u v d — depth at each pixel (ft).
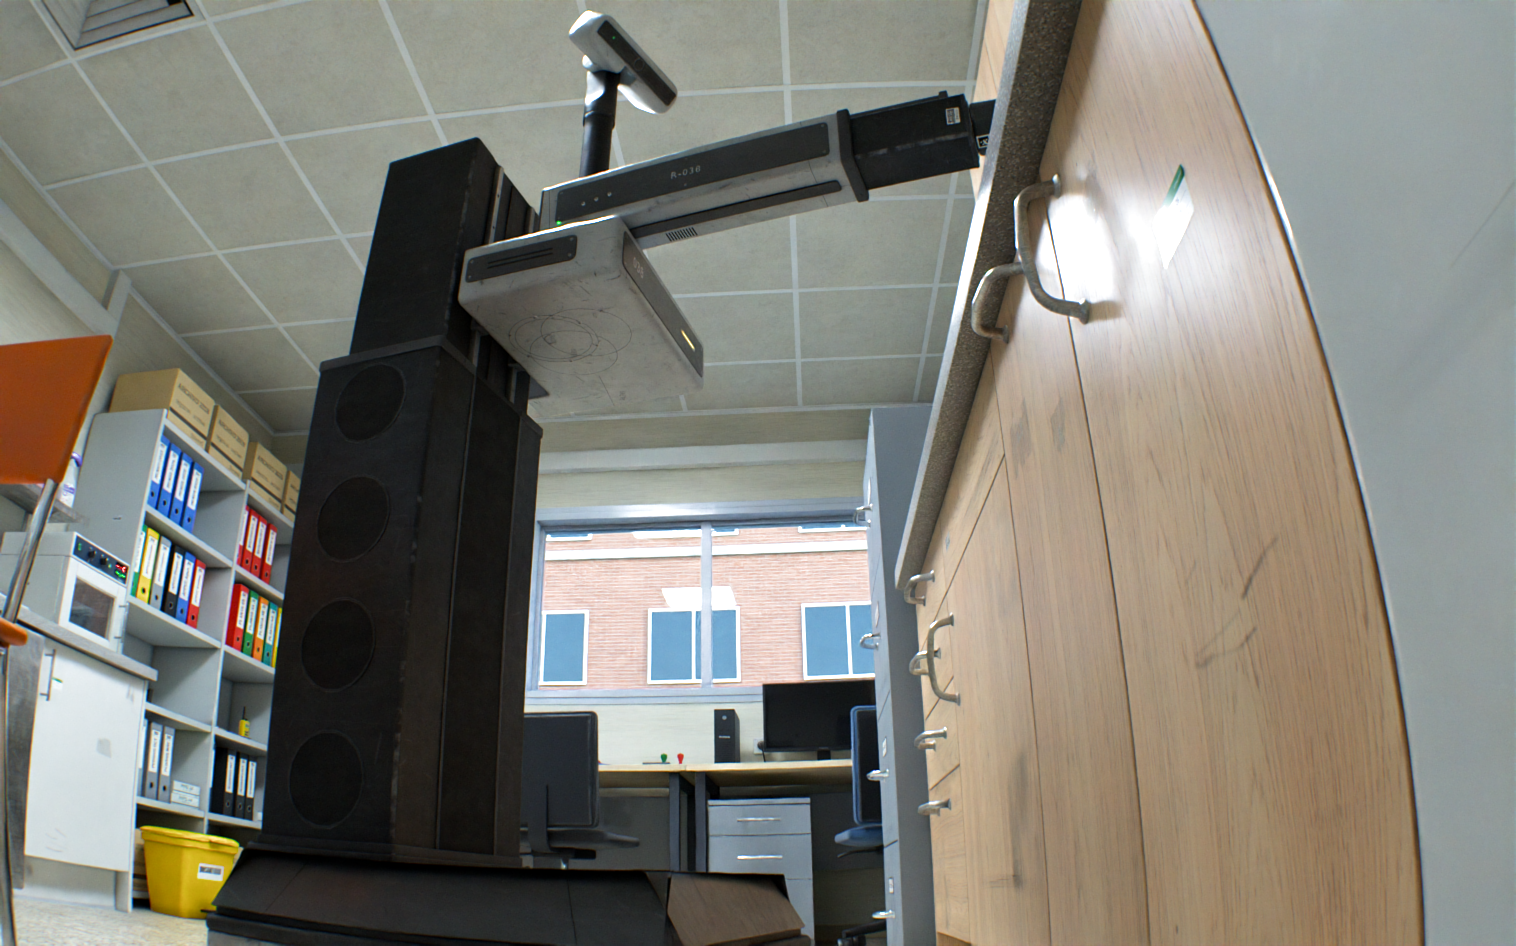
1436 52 0.678
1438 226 0.721
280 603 15.289
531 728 11.604
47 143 9.919
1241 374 1.585
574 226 4.176
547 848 11.118
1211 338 1.706
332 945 2.790
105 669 9.449
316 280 13.172
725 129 10.873
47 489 2.925
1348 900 1.169
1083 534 2.623
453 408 4.100
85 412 3.127
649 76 5.933
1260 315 1.495
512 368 4.713
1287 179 1.002
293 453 17.331
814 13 9.334
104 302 12.250
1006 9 6.410
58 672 8.599
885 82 10.218
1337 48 0.847
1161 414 1.991
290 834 3.347
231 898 2.989
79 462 11.024
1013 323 3.388
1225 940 1.592
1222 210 1.608
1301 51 0.923
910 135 4.151
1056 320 2.809
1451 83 0.665
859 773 11.311
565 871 2.859
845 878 13.964
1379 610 1.154
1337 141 0.879
